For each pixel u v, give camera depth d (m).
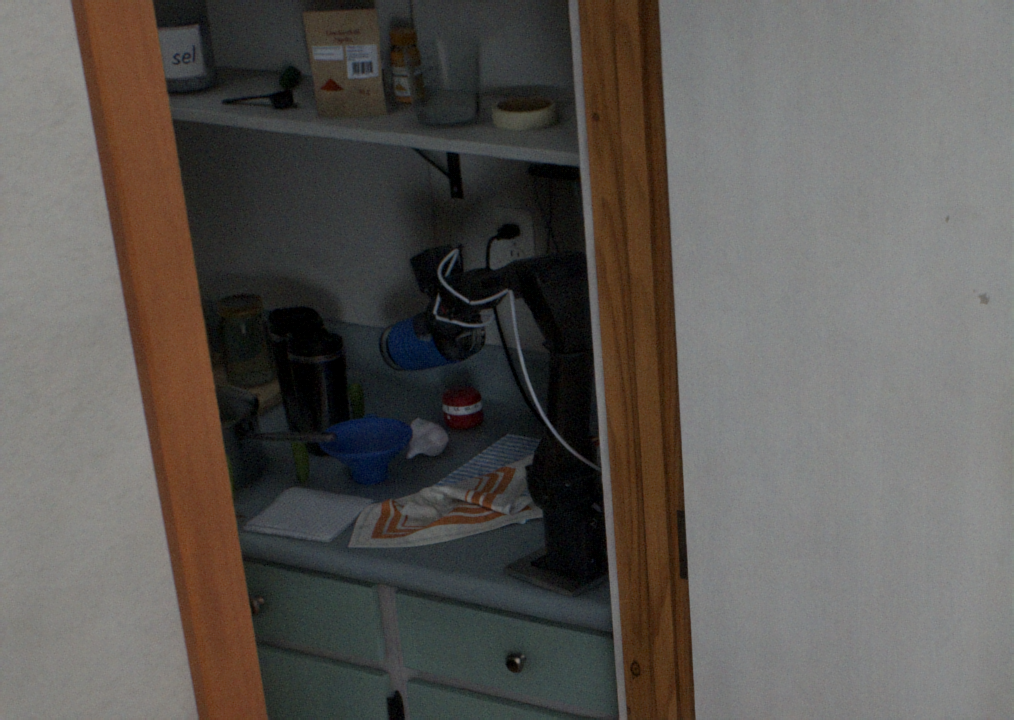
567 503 2.991
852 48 2.244
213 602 1.827
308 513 3.229
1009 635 2.481
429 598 3.141
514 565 3.055
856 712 2.624
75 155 1.610
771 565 2.581
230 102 3.369
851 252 2.350
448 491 3.231
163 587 1.792
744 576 2.606
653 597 2.723
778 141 2.328
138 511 1.747
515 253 3.478
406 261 3.588
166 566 1.790
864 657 2.583
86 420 1.674
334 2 3.422
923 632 2.530
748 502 2.555
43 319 1.613
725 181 2.377
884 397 2.413
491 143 3.134
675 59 2.337
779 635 2.622
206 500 1.794
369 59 3.240
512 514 3.208
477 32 3.334
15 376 1.599
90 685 1.736
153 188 1.667
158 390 1.717
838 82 2.268
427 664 3.195
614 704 3.073
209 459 1.787
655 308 2.533
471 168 3.450
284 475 3.368
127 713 1.782
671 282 2.518
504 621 3.092
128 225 1.653
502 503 3.211
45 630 1.678
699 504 2.587
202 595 1.813
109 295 1.670
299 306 3.729
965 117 2.225
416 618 3.163
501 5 3.295
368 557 3.111
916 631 2.534
